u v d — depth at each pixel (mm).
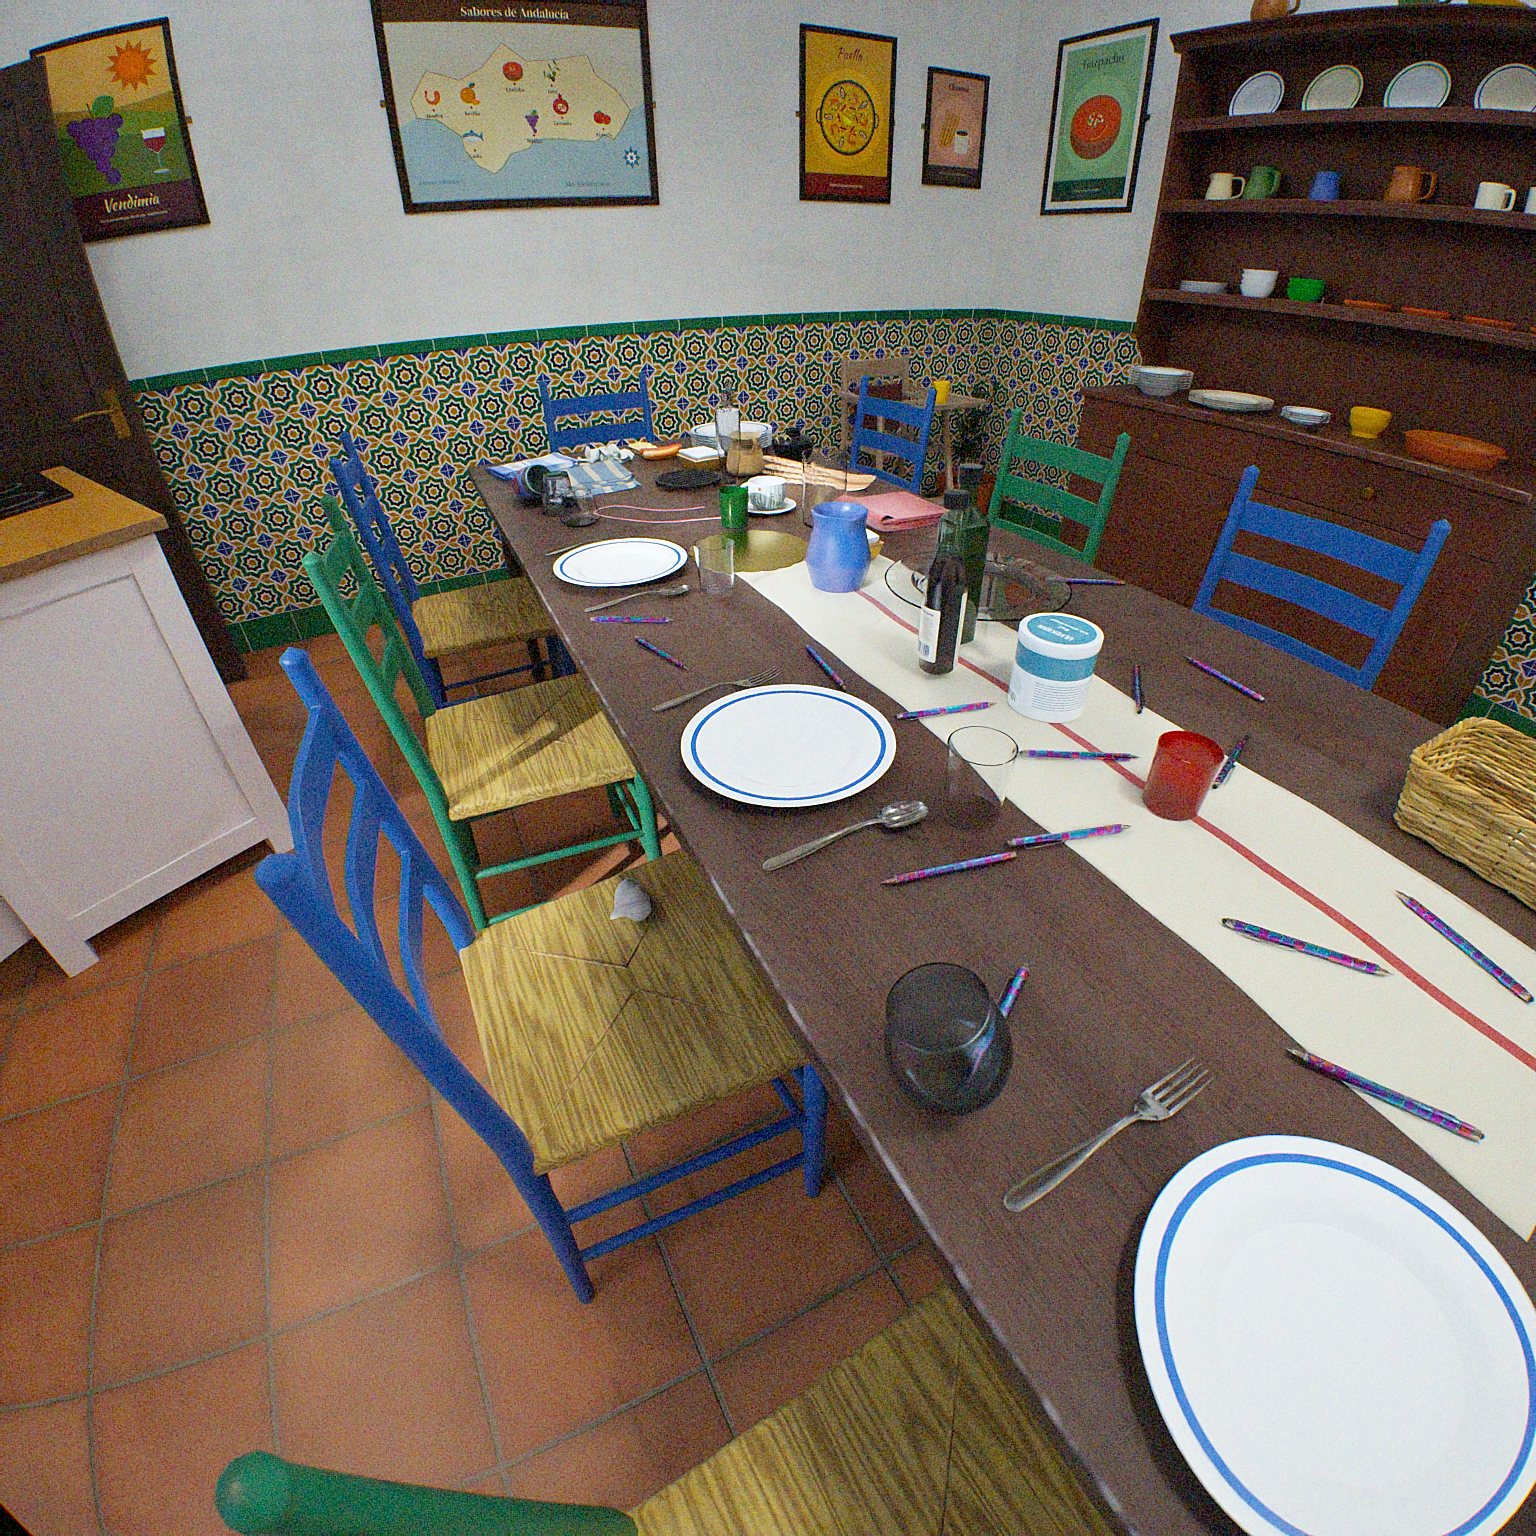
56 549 1204
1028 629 902
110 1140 1162
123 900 1517
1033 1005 578
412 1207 1109
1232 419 2231
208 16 1768
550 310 2714
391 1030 564
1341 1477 308
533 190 2467
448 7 2055
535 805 1980
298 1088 1276
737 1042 883
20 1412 765
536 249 2581
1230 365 2582
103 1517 679
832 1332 972
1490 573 1728
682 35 2405
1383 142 1892
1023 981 589
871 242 3142
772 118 2694
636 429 2621
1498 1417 307
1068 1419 351
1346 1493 298
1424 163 1818
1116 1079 521
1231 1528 301
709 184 2727
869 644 1115
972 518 997
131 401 2030
